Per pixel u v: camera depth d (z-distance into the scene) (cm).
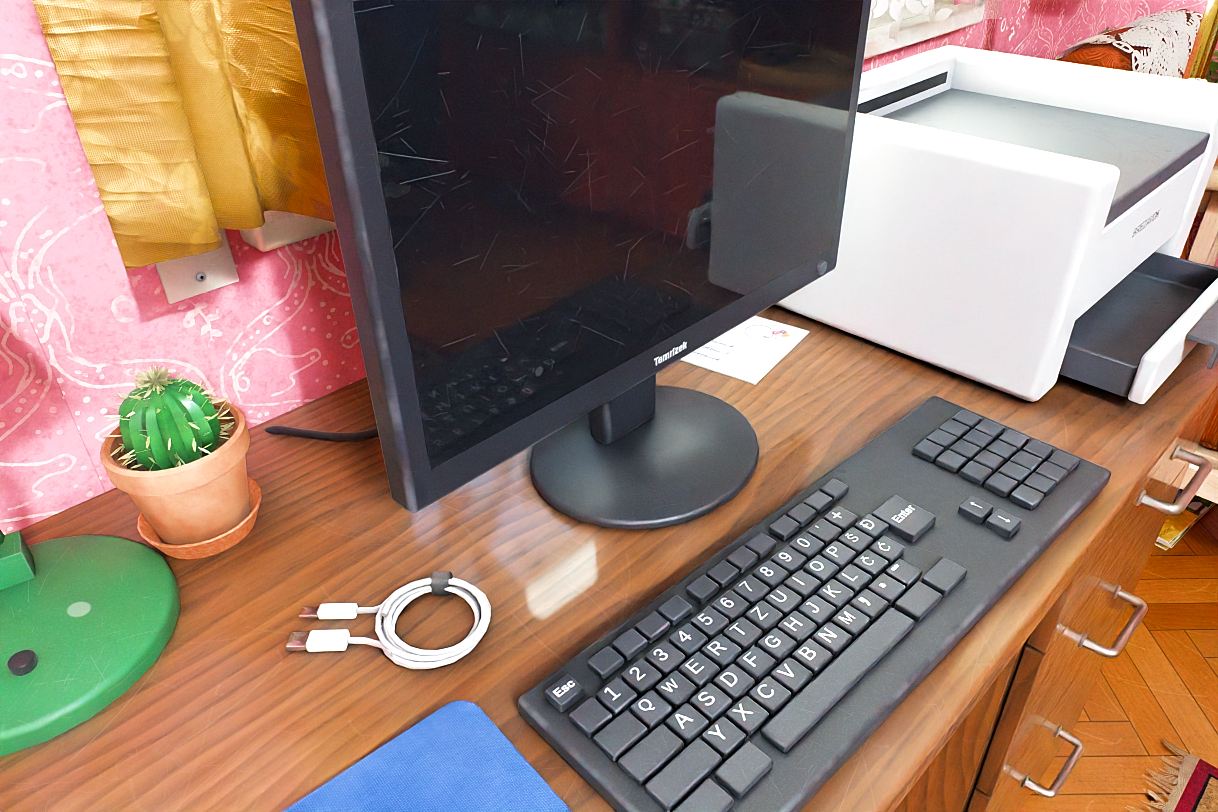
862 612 52.2
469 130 42.3
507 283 47.9
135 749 47.8
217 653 53.3
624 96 49.0
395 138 39.5
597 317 54.6
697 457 66.2
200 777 46.3
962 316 73.8
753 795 43.0
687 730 45.4
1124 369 71.0
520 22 42.1
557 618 55.1
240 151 52.1
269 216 70.3
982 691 51.4
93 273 66.0
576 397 56.2
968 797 89.8
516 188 45.8
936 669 51.2
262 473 68.1
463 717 48.6
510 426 52.6
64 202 62.9
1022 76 91.4
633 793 43.2
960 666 51.3
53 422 68.1
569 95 46.1
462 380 48.2
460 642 53.6
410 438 47.1
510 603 56.2
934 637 51.0
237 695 50.6
